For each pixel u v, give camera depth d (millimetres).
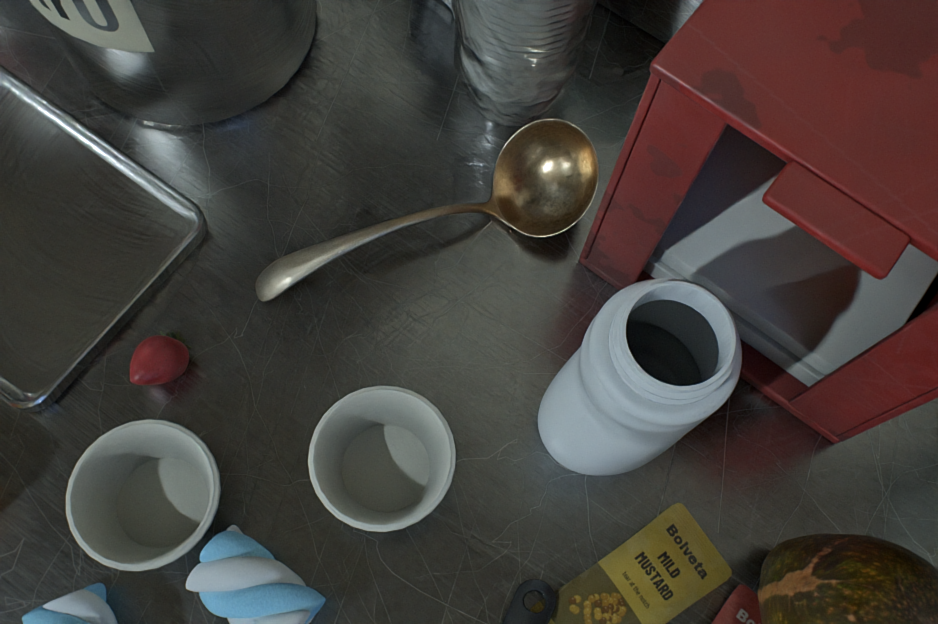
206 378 441
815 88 302
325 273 461
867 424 405
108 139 481
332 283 460
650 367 450
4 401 433
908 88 304
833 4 314
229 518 419
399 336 452
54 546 412
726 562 423
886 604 334
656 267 441
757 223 434
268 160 481
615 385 338
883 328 419
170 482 420
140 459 418
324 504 390
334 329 452
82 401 434
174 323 449
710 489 434
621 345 329
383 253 466
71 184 467
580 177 468
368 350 449
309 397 440
